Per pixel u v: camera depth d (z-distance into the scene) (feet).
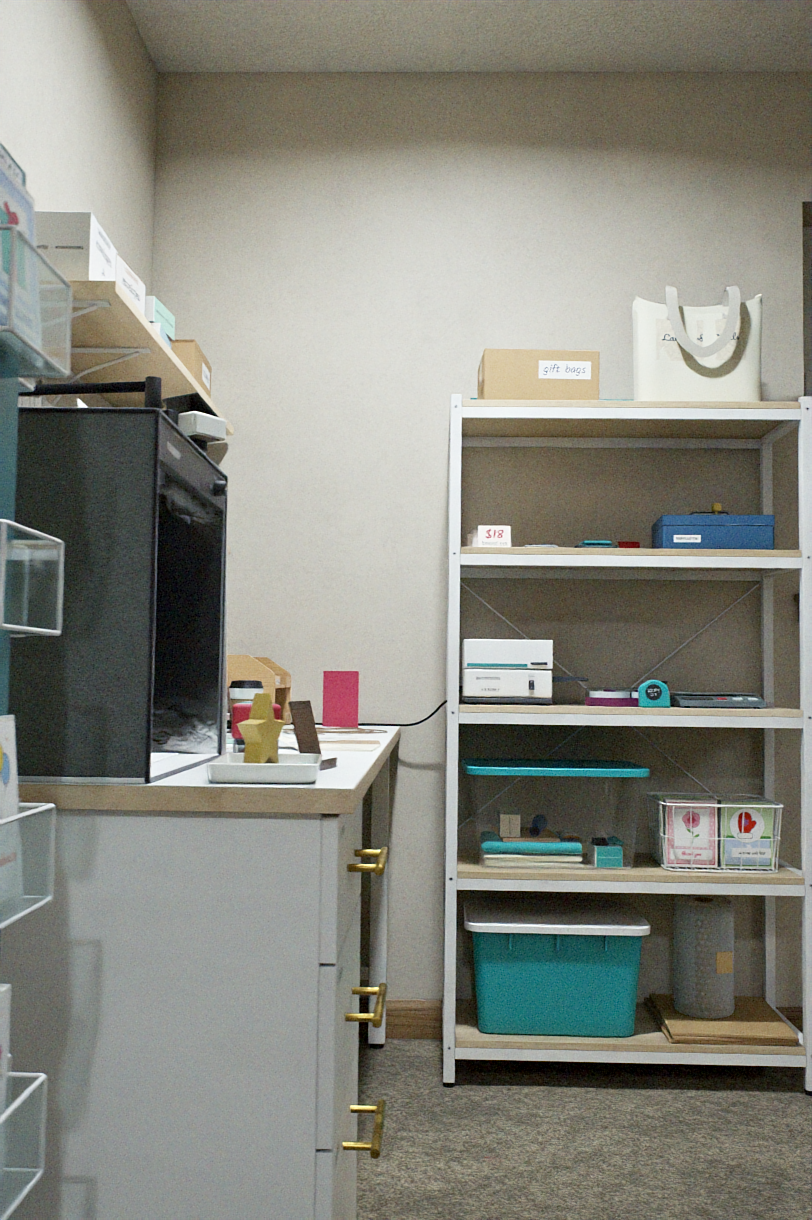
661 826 8.543
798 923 8.946
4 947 3.867
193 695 5.174
